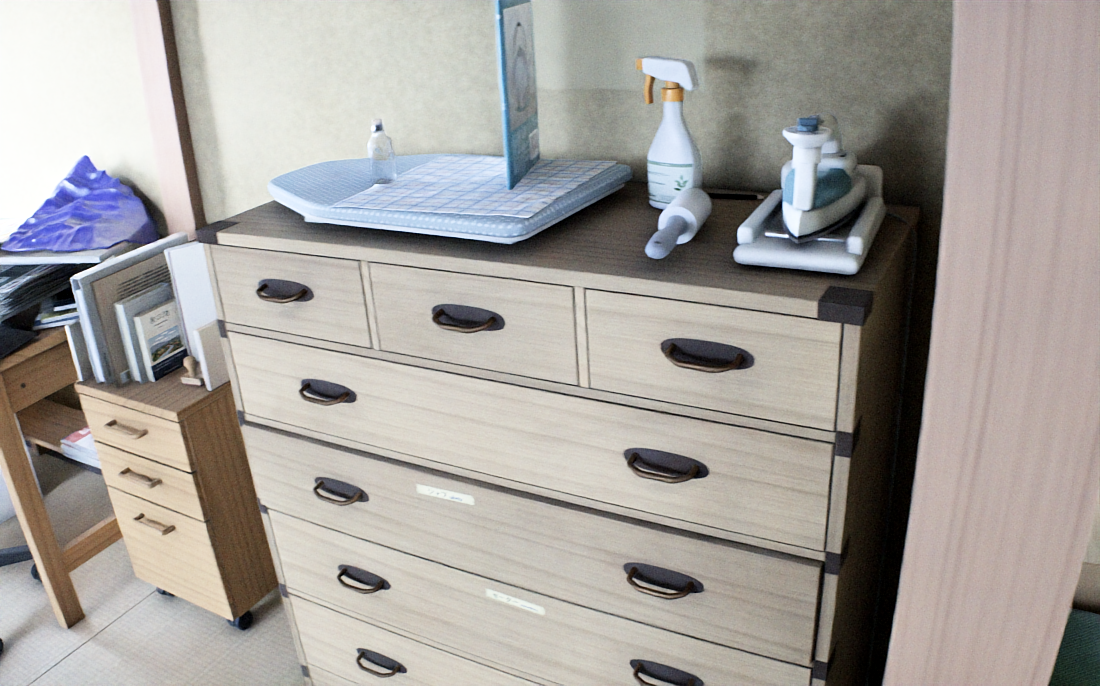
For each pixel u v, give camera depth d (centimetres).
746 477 118.0
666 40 146.4
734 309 109.7
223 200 210.9
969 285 47.1
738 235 116.1
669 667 137.5
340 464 153.9
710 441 118.5
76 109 226.1
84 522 253.8
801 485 114.5
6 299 190.4
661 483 124.8
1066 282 44.5
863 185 124.1
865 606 151.4
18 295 194.2
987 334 47.6
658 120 152.7
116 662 199.1
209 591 201.2
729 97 145.3
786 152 144.4
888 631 169.4
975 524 52.1
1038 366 46.8
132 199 220.9
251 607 205.9
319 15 177.2
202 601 204.8
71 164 235.8
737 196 143.9
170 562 205.2
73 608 210.5
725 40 141.8
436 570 154.5
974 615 54.3
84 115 225.3
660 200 140.4
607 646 142.2
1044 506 49.5
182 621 212.5
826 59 135.5
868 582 148.9
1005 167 43.9
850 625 137.8
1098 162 41.5
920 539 54.2
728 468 118.7
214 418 189.1
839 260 109.1
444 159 161.9
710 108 147.5
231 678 194.2
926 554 54.4
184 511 192.7
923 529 53.9
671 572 128.3
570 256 123.3
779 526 118.4
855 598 137.2
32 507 197.6
